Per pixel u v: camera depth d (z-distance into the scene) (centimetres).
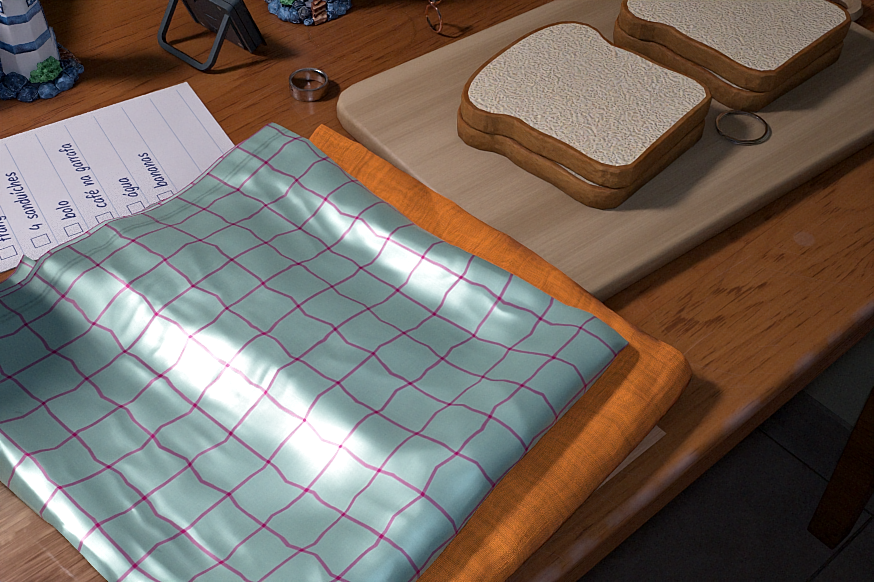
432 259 52.7
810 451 141.8
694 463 48.8
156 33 70.5
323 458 45.2
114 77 67.1
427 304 51.7
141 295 50.3
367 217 55.0
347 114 62.8
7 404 46.6
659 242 55.9
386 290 52.3
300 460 45.4
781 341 53.3
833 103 64.4
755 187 59.0
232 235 53.9
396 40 70.5
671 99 60.0
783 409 142.6
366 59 69.0
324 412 46.1
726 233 58.5
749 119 63.2
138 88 66.4
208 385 48.0
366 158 58.7
